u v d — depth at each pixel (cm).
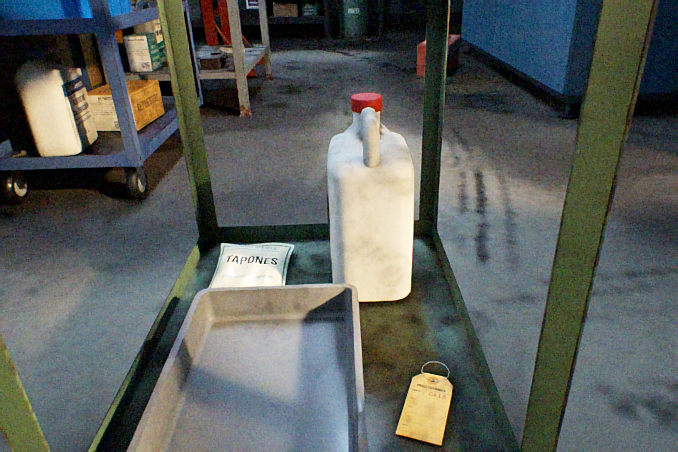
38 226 131.8
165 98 195.6
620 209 132.5
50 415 74.9
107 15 118.3
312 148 183.8
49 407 76.3
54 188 155.2
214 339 69.3
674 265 107.6
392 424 56.4
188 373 62.9
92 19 117.9
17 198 142.1
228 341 68.9
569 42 195.8
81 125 144.8
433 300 77.1
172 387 57.9
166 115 181.6
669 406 73.7
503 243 117.8
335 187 68.1
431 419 56.5
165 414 55.3
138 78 218.2
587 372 80.2
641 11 26.2
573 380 78.8
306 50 407.0
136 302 100.2
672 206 133.3
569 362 36.9
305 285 72.3
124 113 127.7
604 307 95.2
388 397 59.9
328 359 65.2
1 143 144.8
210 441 54.3
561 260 32.9
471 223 127.4
